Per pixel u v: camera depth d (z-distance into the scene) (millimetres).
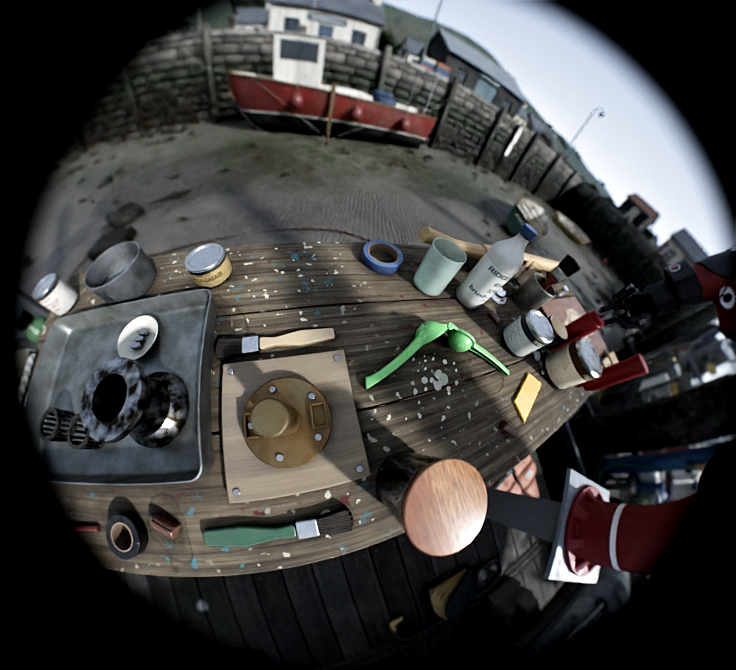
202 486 173
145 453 159
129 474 134
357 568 602
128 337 212
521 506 377
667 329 2370
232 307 314
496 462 293
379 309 397
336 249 457
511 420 344
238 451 200
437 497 147
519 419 350
